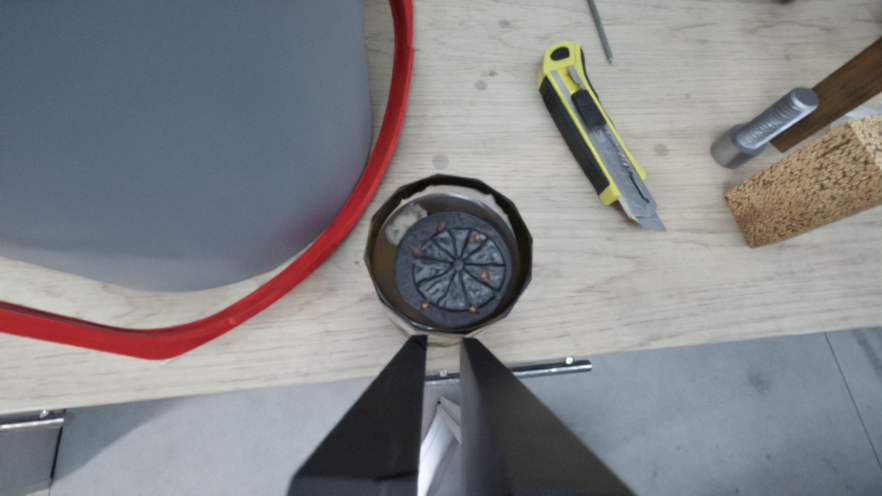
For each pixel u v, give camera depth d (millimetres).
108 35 87
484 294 176
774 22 357
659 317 258
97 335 156
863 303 269
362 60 207
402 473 55
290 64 136
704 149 305
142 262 179
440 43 326
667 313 259
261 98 134
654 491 1033
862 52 239
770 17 359
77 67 88
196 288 237
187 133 122
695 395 1121
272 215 196
